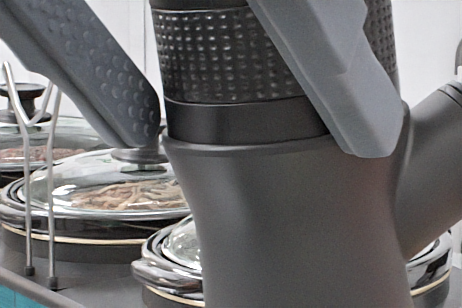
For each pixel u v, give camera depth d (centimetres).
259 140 33.4
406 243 36.7
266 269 34.9
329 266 34.9
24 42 32.1
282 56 29.7
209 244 35.8
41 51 32.3
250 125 33.3
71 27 32.6
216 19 32.6
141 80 35.3
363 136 31.8
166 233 109.8
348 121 31.4
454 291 111.8
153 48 249.0
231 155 33.5
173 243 108.1
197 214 35.7
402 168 36.2
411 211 36.3
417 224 36.5
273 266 34.8
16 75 254.3
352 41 29.6
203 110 33.7
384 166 34.9
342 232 34.7
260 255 34.8
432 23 246.3
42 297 108.1
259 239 34.6
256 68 32.8
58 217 113.9
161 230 110.1
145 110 35.5
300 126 33.2
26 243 111.0
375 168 34.6
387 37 34.5
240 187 33.9
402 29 246.8
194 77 33.5
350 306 35.3
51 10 31.9
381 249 35.7
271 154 33.2
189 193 35.5
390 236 36.1
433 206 36.5
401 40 247.4
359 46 30.5
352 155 33.8
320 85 30.2
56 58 32.5
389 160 35.0
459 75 243.6
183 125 34.4
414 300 104.6
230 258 35.3
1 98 259.7
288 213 34.2
